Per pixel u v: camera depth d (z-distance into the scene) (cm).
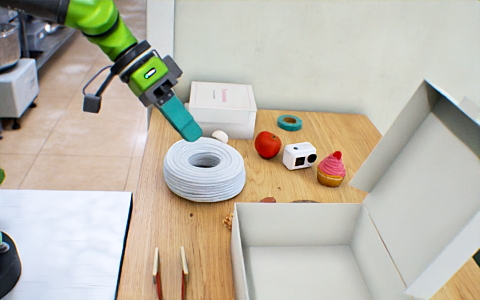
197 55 111.1
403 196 59.9
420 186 57.3
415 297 50.8
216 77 115.1
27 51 300.0
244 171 86.4
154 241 70.1
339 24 110.3
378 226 62.7
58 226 84.6
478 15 112.0
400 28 112.4
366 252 65.7
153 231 72.2
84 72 376.1
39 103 313.4
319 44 112.9
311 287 64.1
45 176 233.3
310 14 108.1
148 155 93.2
